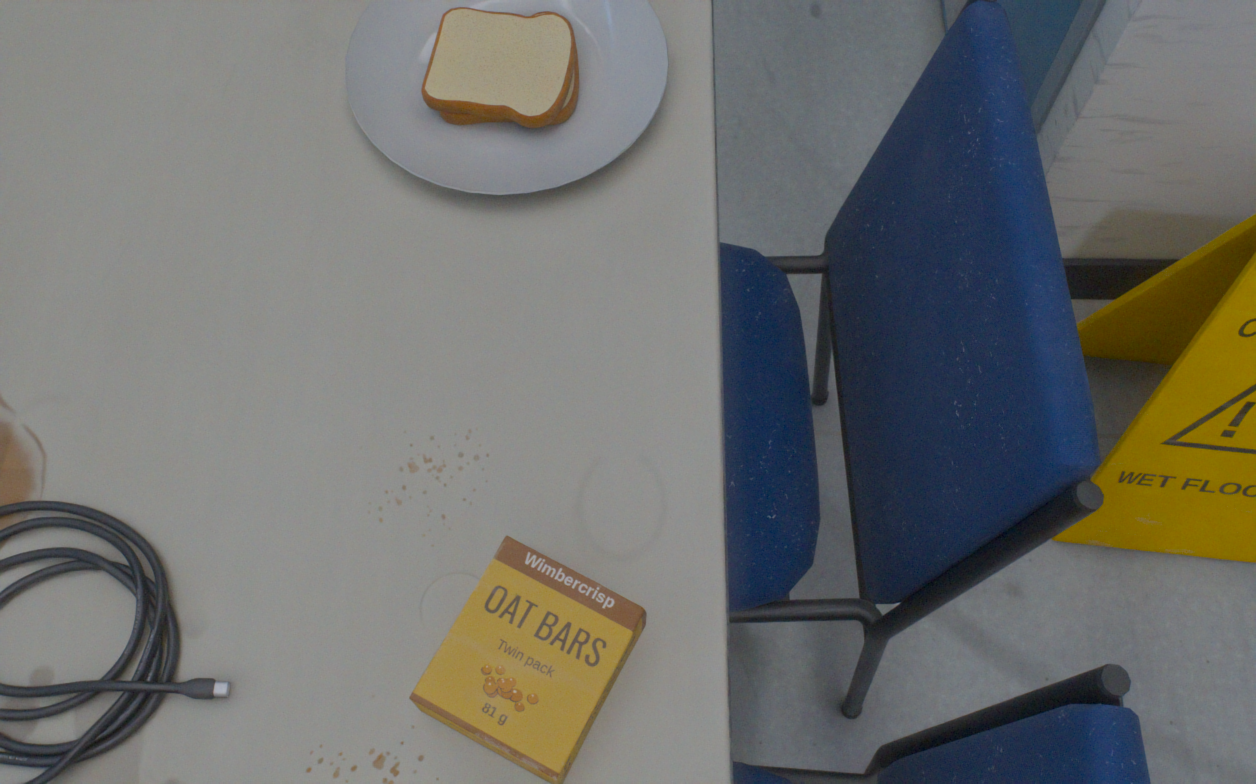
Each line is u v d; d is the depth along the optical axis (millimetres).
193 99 977
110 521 811
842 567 1573
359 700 768
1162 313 1482
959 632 1537
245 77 988
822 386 1620
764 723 1483
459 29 974
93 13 1015
